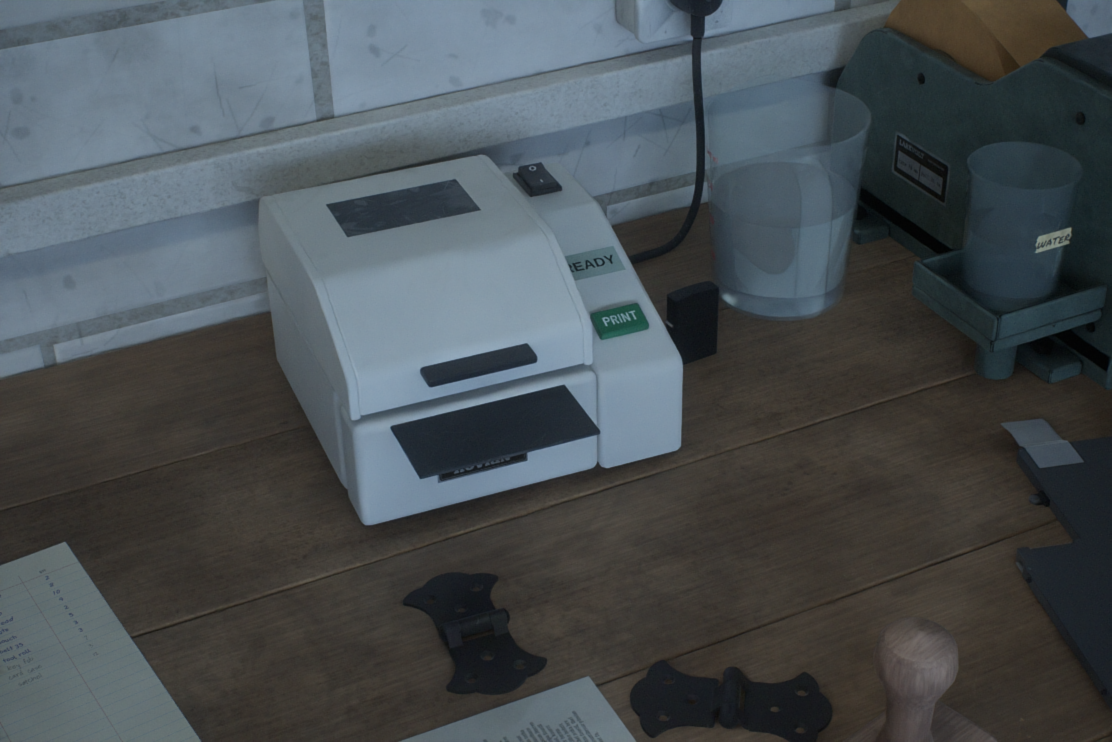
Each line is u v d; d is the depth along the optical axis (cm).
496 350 105.1
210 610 102.6
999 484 111.4
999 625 100.0
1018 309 114.6
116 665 98.4
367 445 104.5
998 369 121.2
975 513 108.9
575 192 119.9
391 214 112.2
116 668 98.2
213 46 120.2
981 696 95.1
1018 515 108.7
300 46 123.1
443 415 105.4
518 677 96.8
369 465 105.3
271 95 123.9
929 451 114.7
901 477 112.3
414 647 99.4
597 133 138.0
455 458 101.6
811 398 120.2
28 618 101.9
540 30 131.2
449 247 108.3
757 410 119.1
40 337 125.0
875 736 89.4
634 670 97.6
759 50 137.6
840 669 97.2
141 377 124.2
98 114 118.8
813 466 113.5
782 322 128.9
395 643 99.7
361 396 103.1
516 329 105.8
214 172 121.5
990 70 126.3
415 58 127.5
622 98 133.9
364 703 95.6
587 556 106.1
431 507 108.8
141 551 107.4
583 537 107.7
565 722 94.0
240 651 99.4
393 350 103.6
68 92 117.1
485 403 106.4
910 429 116.8
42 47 114.9
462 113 128.2
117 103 119.1
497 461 108.9
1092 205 116.6
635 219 143.8
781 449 115.2
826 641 99.2
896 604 101.7
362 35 124.7
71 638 100.4
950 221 131.5
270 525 109.3
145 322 128.2
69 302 124.6
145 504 111.4
